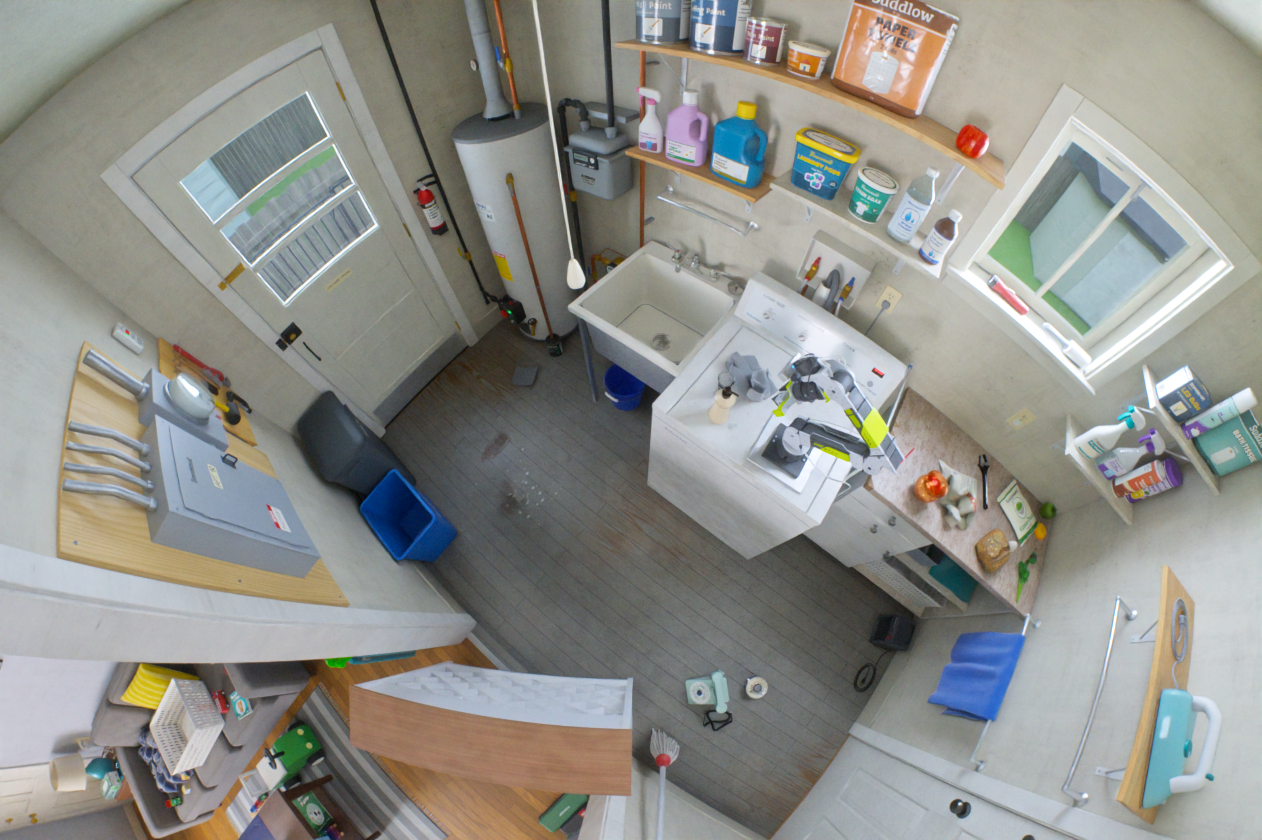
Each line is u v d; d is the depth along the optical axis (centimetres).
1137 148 28.0
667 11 67.2
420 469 221.9
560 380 245.0
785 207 120.0
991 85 45.6
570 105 121.8
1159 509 58.8
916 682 141.1
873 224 90.3
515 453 225.4
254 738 127.4
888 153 79.8
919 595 162.3
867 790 113.8
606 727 103.4
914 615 180.4
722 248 156.0
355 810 134.2
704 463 141.4
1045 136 44.0
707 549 202.2
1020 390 98.6
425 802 142.5
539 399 239.7
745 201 124.4
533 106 134.1
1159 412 47.5
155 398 56.6
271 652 64.2
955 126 60.2
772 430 126.5
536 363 250.7
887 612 183.2
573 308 158.0
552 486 217.2
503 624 186.8
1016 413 105.0
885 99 58.4
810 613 186.3
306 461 161.6
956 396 123.8
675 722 166.3
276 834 90.8
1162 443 52.6
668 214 159.1
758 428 127.9
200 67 43.3
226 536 58.0
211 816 101.7
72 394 32.9
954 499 115.0
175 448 54.0
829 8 55.1
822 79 67.2
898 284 111.5
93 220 41.1
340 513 154.2
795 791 146.3
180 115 47.8
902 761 110.6
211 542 54.6
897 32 43.7
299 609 74.1
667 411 131.0
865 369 126.4
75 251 39.8
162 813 72.7
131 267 60.7
